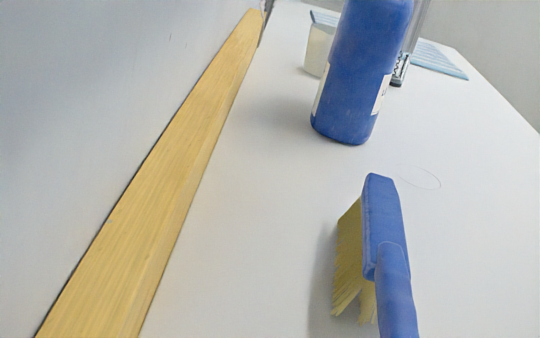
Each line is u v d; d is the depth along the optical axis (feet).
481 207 2.177
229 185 1.792
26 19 0.529
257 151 2.082
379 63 2.211
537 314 1.565
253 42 2.912
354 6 2.157
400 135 2.695
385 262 1.202
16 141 0.588
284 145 2.200
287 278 1.430
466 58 7.904
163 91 1.431
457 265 1.713
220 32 2.388
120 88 0.990
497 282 1.679
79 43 0.709
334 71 2.279
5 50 0.502
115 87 0.954
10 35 0.504
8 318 0.679
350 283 1.481
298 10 5.194
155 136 1.491
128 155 1.210
